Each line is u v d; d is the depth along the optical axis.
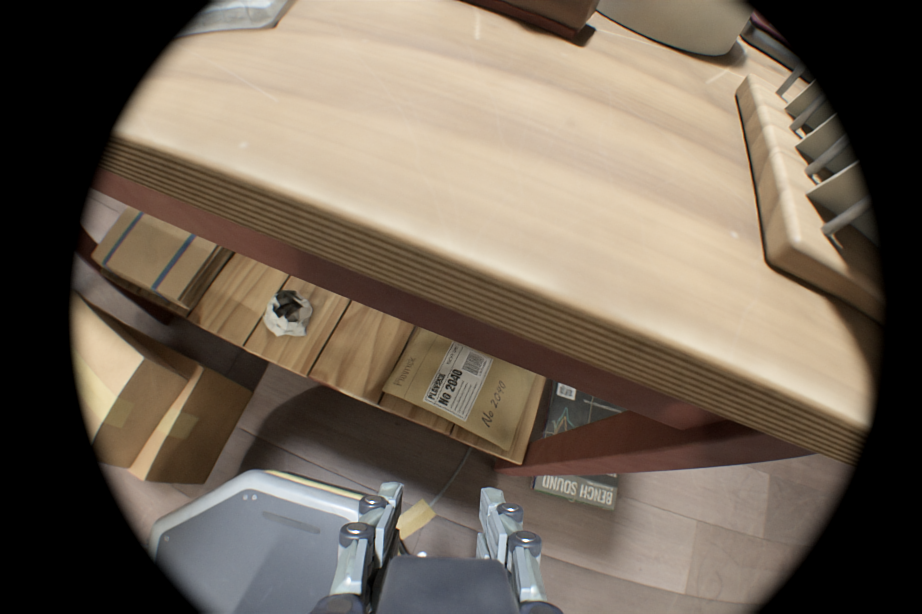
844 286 0.085
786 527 0.884
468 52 0.112
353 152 0.085
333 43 0.105
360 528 0.147
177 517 0.502
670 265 0.085
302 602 0.486
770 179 0.096
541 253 0.080
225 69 0.093
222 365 0.859
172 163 0.083
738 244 0.092
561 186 0.090
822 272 0.084
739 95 0.126
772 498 0.918
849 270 0.081
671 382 0.091
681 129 0.112
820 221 0.086
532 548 0.146
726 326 0.080
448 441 0.870
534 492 0.849
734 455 0.209
